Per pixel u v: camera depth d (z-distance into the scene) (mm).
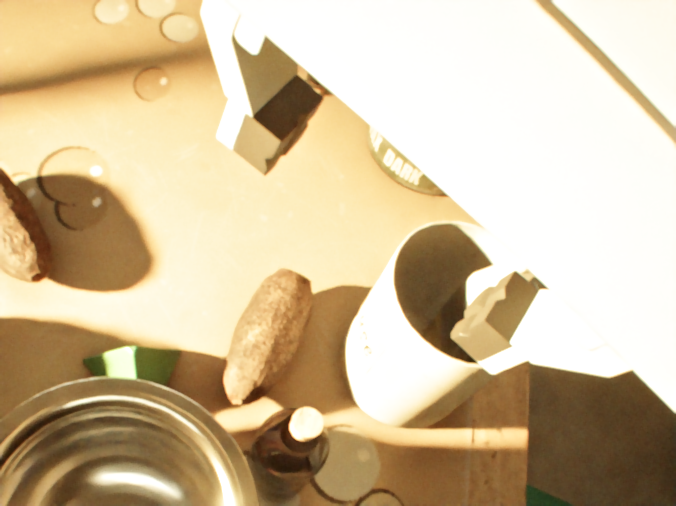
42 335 391
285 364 397
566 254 105
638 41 74
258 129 137
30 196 418
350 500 408
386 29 90
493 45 83
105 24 481
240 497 292
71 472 357
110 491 367
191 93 478
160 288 421
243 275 439
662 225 91
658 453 1572
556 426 1518
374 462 420
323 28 95
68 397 287
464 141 99
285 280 402
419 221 493
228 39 118
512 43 81
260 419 410
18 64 449
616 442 1549
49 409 283
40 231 380
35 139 433
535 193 99
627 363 120
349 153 497
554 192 97
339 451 416
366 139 506
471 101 92
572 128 87
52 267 406
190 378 407
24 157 426
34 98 443
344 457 416
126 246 424
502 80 86
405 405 394
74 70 459
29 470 341
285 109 138
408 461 426
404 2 85
